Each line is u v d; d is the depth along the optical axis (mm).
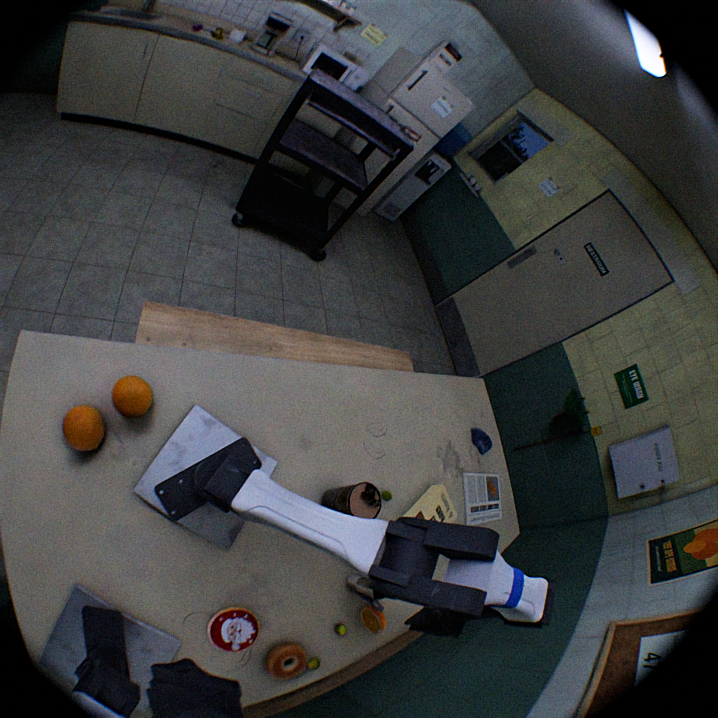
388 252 2774
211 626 317
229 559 408
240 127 1700
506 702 333
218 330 898
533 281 2031
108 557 288
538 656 478
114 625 221
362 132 1184
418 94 1552
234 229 1692
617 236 1429
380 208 2962
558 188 1796
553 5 504
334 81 1202
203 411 492
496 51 1494
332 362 1141
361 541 269
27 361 313
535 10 659
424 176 2689
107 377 410
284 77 1398
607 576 715
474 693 422
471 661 593
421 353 2358
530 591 227
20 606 137
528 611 216
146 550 333
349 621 460
